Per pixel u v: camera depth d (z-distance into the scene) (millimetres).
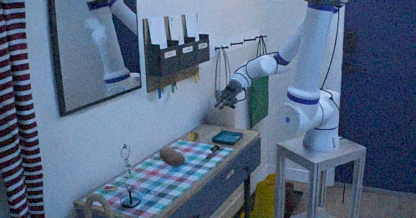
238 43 2367
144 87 1684
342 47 2822
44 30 1164
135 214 1251
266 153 3307
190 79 2036
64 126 1289
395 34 2651
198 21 2042
